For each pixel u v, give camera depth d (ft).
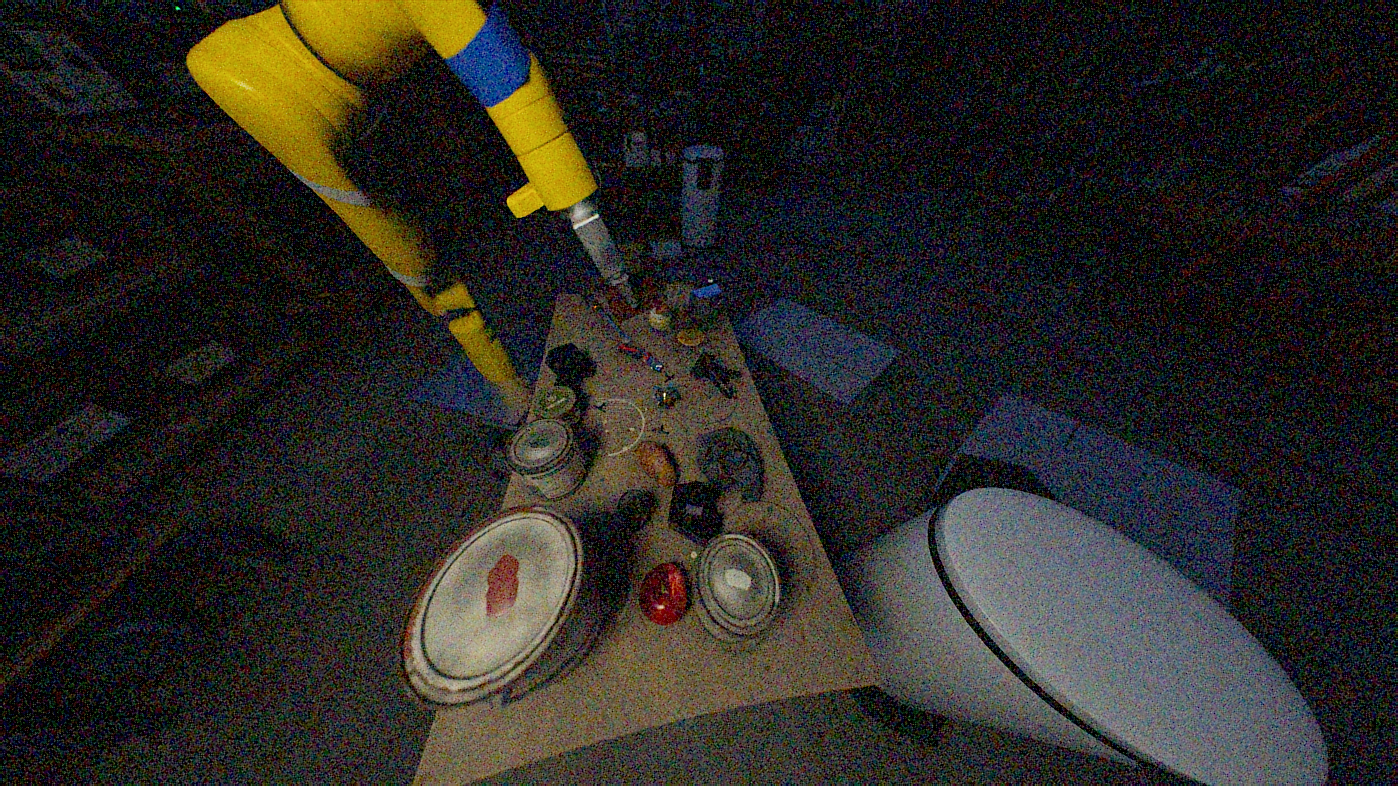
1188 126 17.059
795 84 18.911
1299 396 5.789
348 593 3.647
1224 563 4.139
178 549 3.984
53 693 2.929
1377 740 3.347
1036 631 1.697
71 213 4.773
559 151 1.101
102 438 4.211
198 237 6.006
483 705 1.359
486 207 11.131
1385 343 5.732
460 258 8.703
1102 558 1.929
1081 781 2.994
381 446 4.814
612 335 2.966
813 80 17.846
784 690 1.393
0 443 3.741
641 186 13.421
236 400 4.878
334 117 1.378
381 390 5.529
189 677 3.305
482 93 0.994
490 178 13.081
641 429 2.236
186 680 3.294
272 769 2.935
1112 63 12.394
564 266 8.693
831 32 17.783
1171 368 6.280
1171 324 7.135
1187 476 4.836
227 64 1.209
